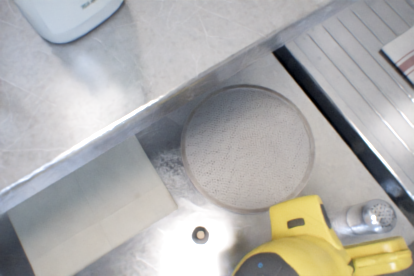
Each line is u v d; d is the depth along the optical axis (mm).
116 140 295
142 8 309
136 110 279
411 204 812
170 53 296
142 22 305
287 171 810
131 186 795
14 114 276
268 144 830
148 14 307
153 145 833
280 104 860
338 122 893
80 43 297
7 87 283
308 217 395
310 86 917
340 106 865
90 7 276
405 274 1071
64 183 794
